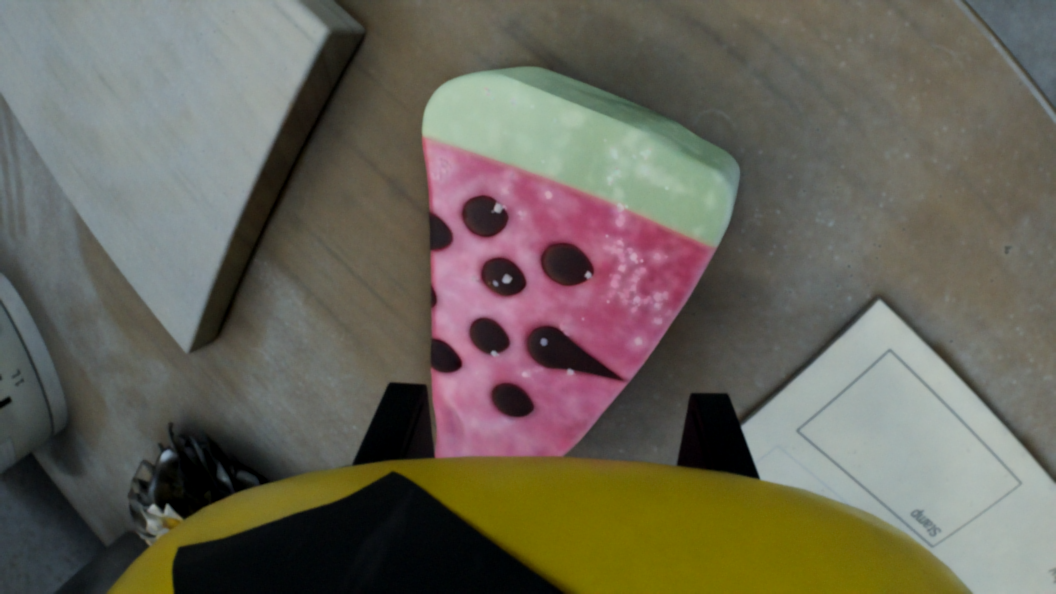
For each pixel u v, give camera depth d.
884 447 0.120
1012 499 0.111
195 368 0.208
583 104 0.096
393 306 0.157
